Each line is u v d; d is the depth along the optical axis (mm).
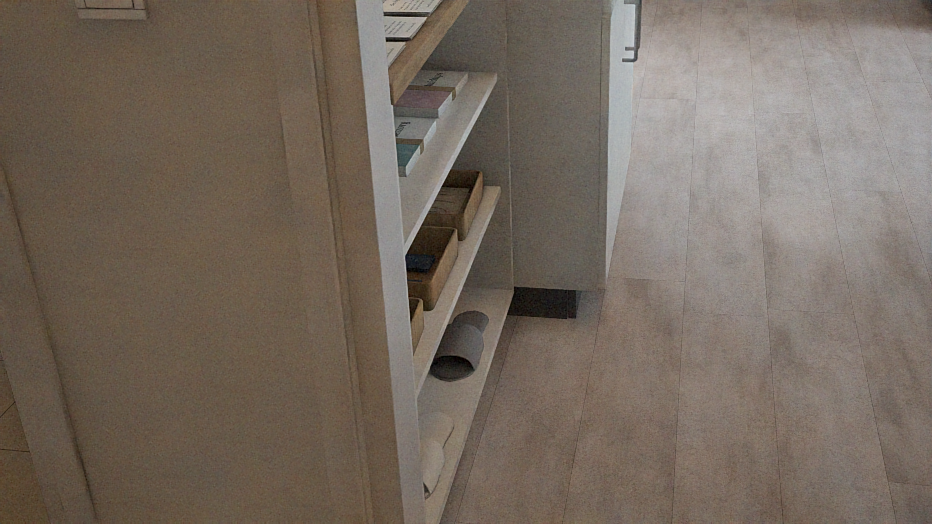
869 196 3086
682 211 3059
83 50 1243
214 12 1188
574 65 2289
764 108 3713
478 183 2288
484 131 2349
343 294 1333
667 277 2739
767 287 2674
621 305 2631
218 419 1468
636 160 3383
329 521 1516
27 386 1509
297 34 1167
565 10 2237
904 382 2307
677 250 2861
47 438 1532
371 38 1233
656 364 2406
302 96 1201
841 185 3158
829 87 3858
